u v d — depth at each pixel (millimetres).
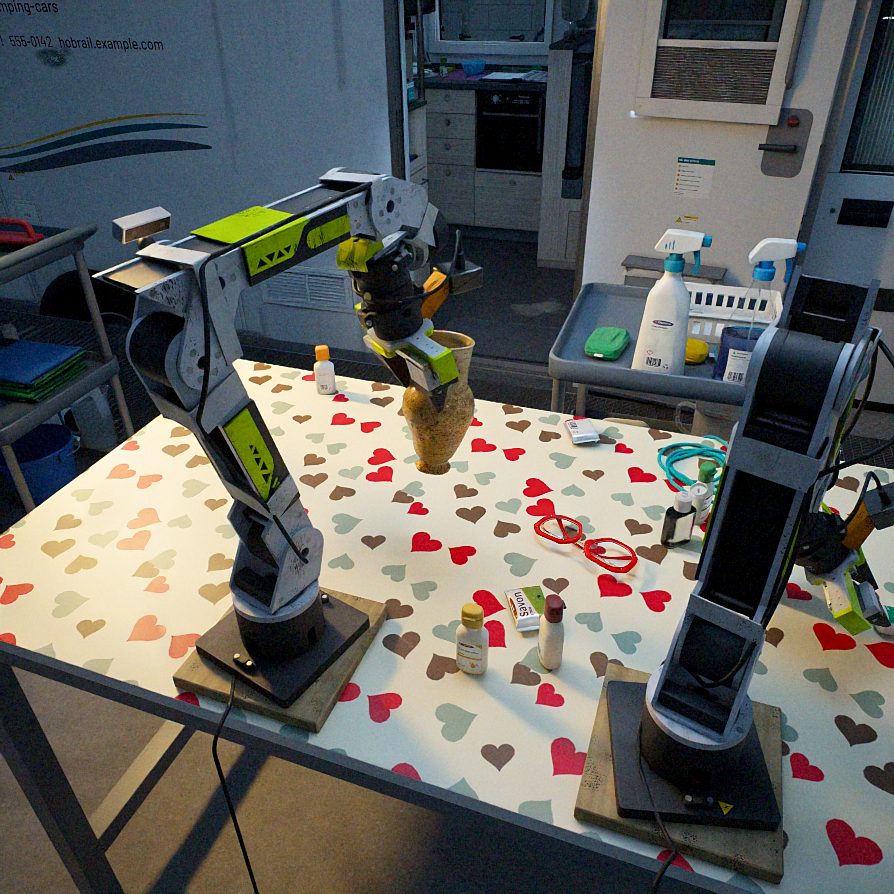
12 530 1051
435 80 4333
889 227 2571
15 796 1586
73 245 1882
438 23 4677
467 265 834
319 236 649
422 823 1527
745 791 676
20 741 1075
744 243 2488
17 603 930
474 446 1221
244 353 3388
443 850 1480
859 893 632
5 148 3423
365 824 1527
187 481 1146
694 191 2476
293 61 2789
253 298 3425
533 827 699
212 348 594
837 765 732
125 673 836
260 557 782
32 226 1950
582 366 1363
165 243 601
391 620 900
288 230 617
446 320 3670
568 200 4050
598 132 2520
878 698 798
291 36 2743
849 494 1102
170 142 3135
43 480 2068
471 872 1444
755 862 637
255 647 824
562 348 1475
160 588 950
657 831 661
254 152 3037
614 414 1860
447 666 840
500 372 3210
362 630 855
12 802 1575
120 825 1332
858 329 558
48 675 908
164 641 875
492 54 4659
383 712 789
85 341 3511
